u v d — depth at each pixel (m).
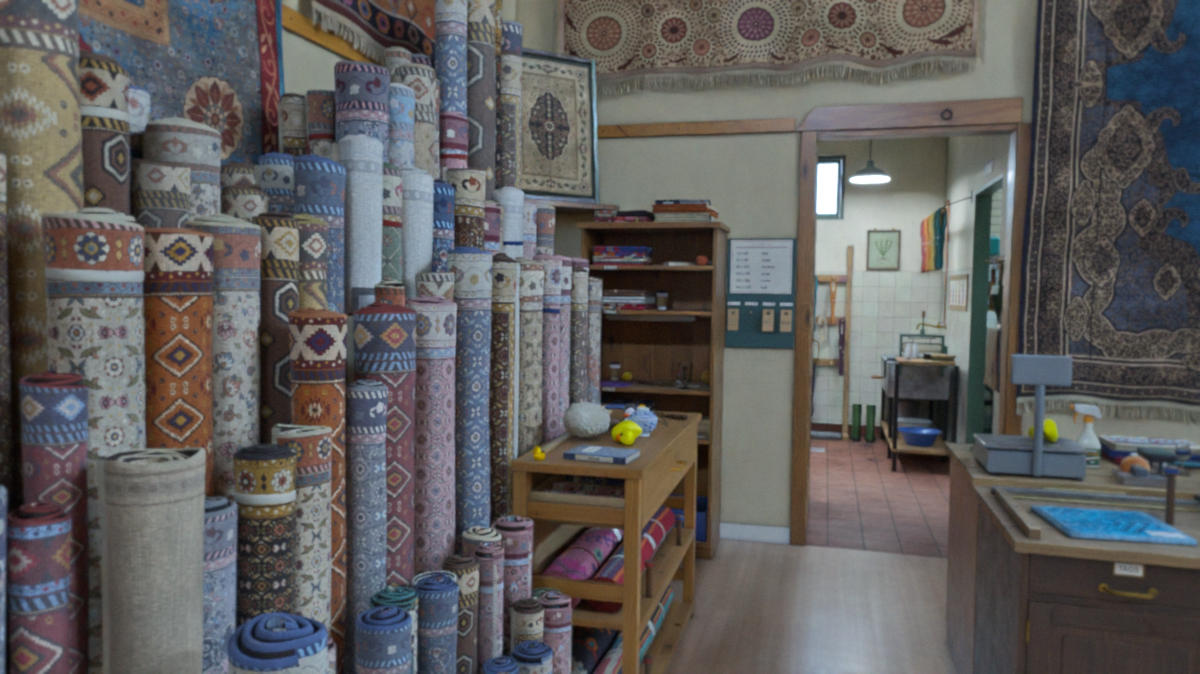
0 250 1.473
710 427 4.532
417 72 2.960
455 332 2.350
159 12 2.409
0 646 1.246
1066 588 2.257
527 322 2.991
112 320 1.480
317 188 2.124
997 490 2.708
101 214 1.487
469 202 2.937
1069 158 4.409
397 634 1.724
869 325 8.523
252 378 1.828
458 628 2.139
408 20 3.780
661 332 4.993
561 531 3.141
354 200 2.251
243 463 1.587
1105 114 4.369
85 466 1.421
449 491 2.332
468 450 2.536
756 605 3.957
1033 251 4.487
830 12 4.659
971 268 6.699
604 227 4.605
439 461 2.300
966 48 4.502
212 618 1.515
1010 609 2.389
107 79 1.716
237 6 2.718
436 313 2.268
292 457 1.627
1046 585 2.268
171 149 1.939
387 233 2.408
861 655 3.439
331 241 2.149
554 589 2.561
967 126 4.575
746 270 4.888
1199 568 2.160
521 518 2.475
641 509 2.647
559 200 4.833
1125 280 4.388
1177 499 2.658
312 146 2.705
